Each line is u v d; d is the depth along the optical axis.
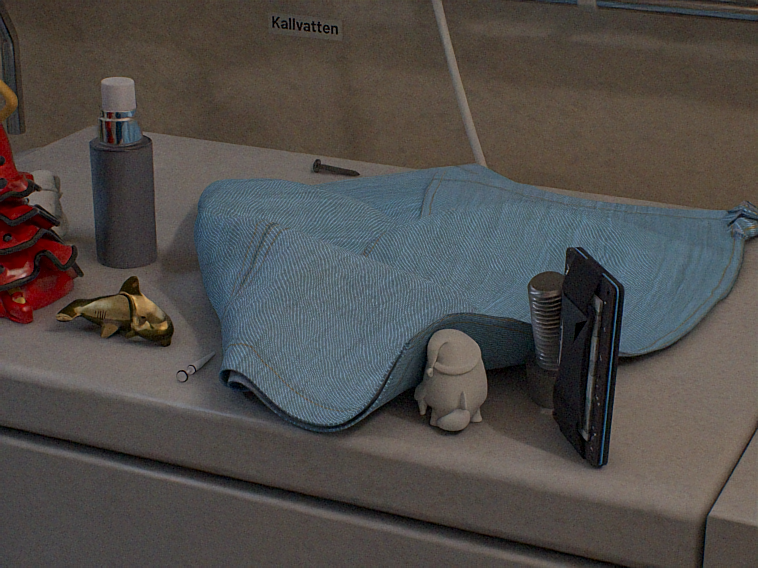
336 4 1.252
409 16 1.230
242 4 1.285
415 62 1.240
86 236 1.040
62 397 0.850
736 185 1.169
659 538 0.733
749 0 1.094
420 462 0.773
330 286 0.850
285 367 0.809
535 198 1.089
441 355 0.780
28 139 1.414
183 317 0.919
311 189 1.004
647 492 0.735
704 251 0.985
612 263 0.976
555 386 0.781
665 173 1.188
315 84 1.282
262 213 0.974
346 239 0.991
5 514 0.894
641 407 0.814
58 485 0.871
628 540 0.740
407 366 0.782
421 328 0.864
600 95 1.189
